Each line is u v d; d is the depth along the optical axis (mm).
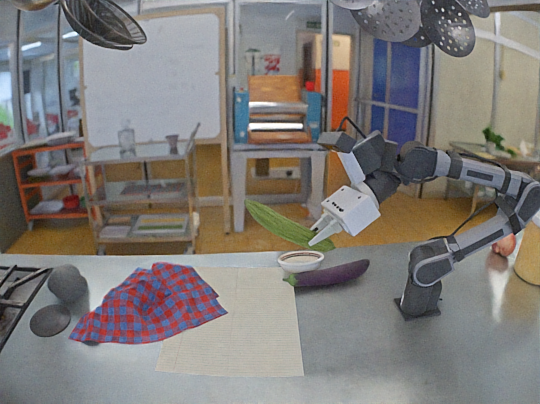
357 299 761
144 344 612
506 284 761
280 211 3467
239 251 2733
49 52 8584
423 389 499
